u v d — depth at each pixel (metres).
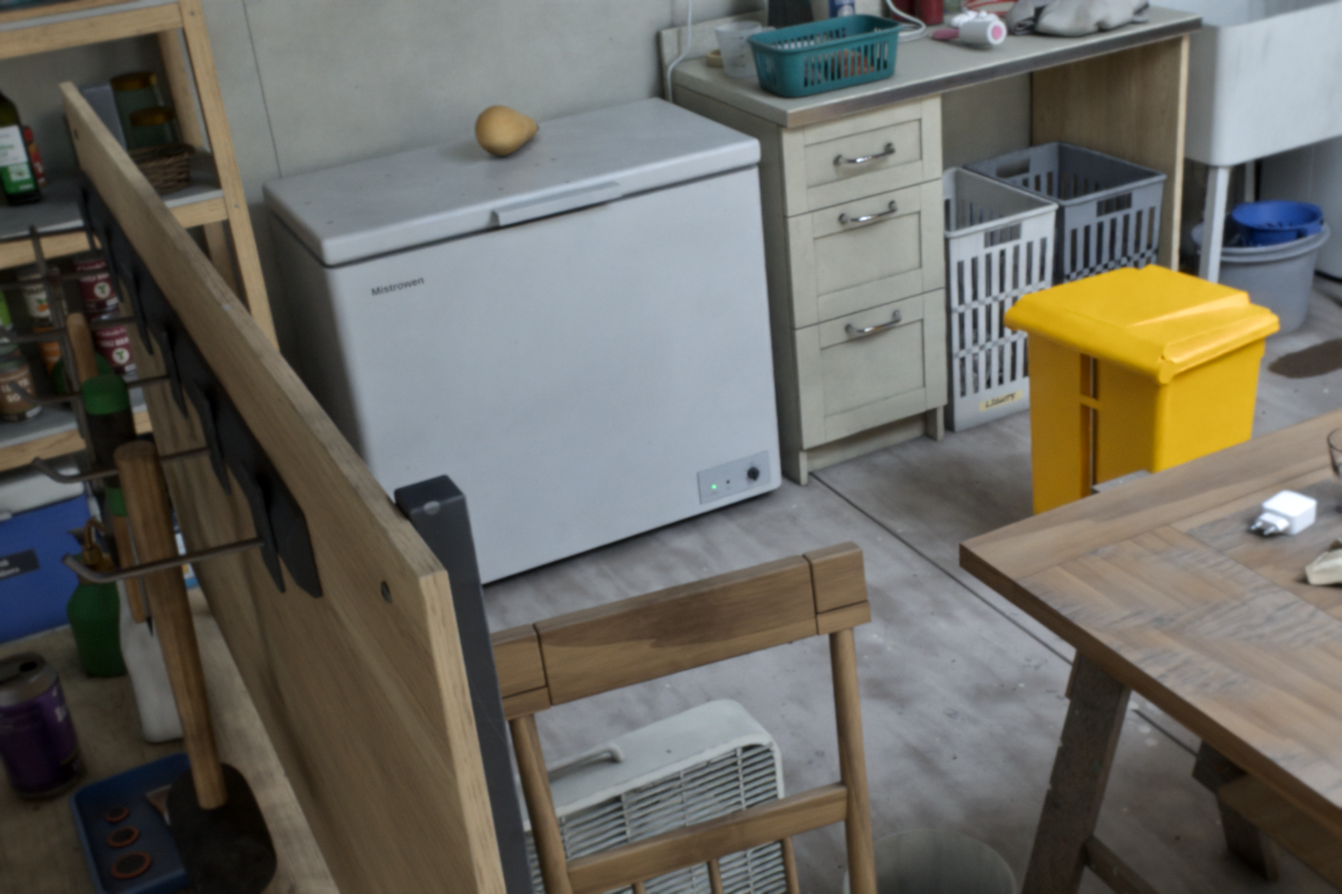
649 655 1.615
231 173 3.017
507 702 1.582
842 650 1.683
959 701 2.927
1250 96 3.831
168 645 1.028
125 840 1.364
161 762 1.429
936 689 2.967
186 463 1.395
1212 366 2.894
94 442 1.105
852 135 3.430
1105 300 3.003
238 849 1.061
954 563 3.359
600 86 3.750
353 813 0.999
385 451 3.193
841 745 1.723
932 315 3.694
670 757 1.987
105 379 1.097
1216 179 3.930
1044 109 4.269
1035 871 2.318
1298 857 2.237
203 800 1.084
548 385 3.303
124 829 1.377
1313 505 1.964
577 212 3.189
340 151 3.533
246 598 1.243
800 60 3.325
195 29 2.897
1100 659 1.791
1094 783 2.199
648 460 3.481
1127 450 2.965
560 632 1.578
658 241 3.295
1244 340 2.897
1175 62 3.780
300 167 3.506
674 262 3.330
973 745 2.809
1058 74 4.177
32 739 1.399
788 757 2.828
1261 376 4.017
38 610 3.214
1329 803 1.515
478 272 3.141
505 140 3.305
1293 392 3.920
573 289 3.248
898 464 3.782
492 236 3.127
